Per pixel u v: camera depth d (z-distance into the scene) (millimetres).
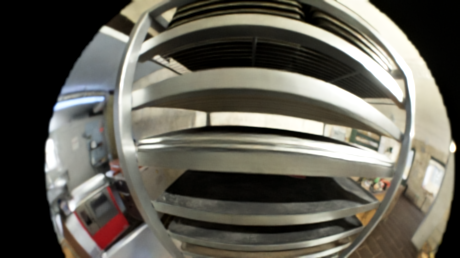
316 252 268
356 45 67
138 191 136
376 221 179
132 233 586
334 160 135
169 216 1582
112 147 1081
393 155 2484
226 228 270
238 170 140
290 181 319
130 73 68
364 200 219
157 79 978
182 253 248
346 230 237
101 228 538
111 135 1011
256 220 175
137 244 522
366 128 194
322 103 115
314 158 133
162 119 1236
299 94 104
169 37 61
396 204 1581
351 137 2321
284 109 262
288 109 251
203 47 118
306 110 216
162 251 569
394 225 1012
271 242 235
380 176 145
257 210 208
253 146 134
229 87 103
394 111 1112
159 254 536
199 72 93
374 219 189
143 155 131
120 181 867
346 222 268
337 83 197
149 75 924
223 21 60
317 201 233
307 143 132
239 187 279
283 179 329
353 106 102
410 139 81
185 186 262
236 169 140
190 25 57
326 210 203
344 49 65
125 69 55
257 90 110
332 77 177
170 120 1247
